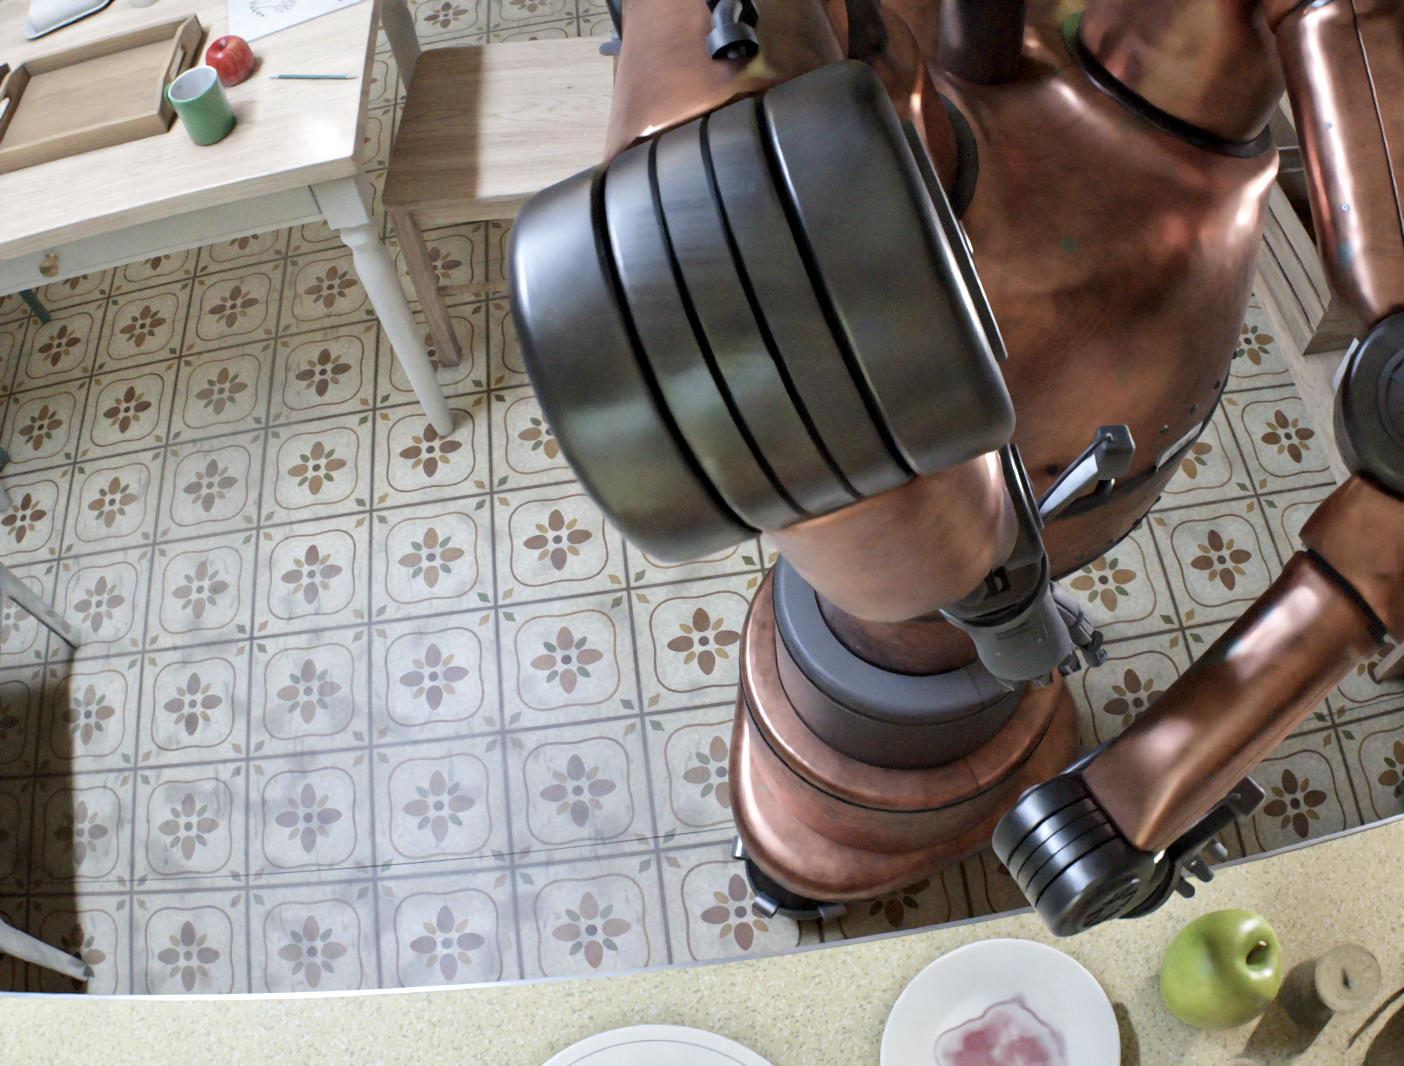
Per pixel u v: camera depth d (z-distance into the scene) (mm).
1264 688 546
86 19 1841
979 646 670
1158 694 1888
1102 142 655
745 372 233
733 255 230
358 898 1800
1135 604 1971
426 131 2002
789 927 1747
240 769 1918
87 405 2339
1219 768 558
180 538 2155
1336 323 1983
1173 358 664
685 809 1851
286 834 1858
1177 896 863
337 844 1847
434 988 865
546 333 239
